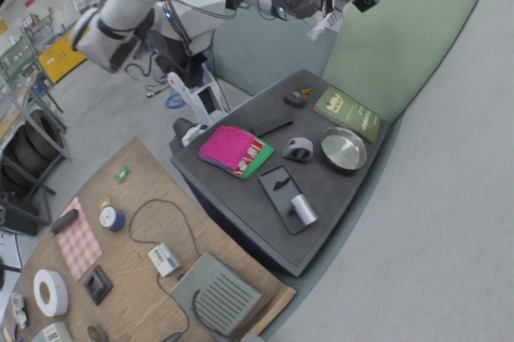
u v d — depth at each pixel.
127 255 0.408
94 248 0.396
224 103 1.897
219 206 0.448
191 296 0.314
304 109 0.612
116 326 0.312
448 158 0.170
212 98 0.883
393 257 0.173
